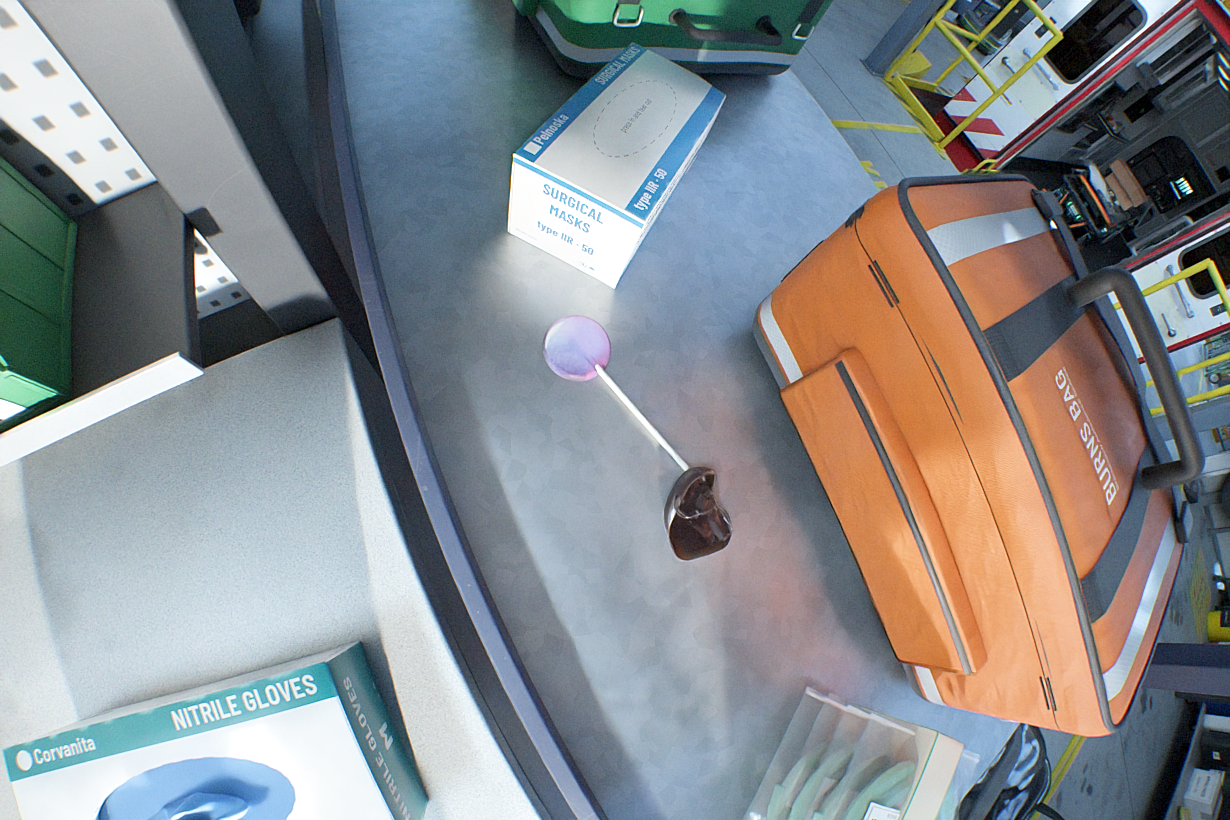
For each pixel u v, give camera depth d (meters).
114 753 0.135
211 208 0.171
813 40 2.445
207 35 0.113
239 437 0.267
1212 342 4.499
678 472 0.333
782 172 0.466
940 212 0.217
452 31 0.392
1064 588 0.190
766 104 0.501
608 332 0.347
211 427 0.261
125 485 0.225
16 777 0.107
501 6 0.424
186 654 0.214
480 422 0.300
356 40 0.353
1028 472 0.198
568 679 0.271
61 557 0.191
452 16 0.399
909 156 2.326
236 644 0.230
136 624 0.204
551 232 0.325
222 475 0.256
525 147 0.271
